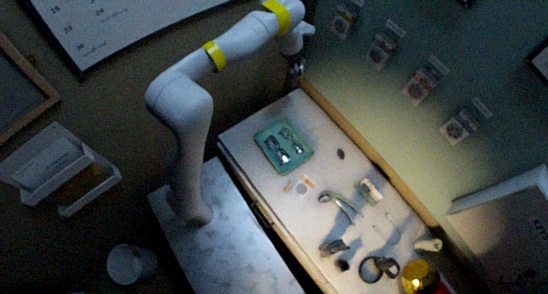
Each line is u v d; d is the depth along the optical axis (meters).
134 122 0.710
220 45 0.404
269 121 1.010
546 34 0.261
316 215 0.863
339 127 1.027
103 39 0.433
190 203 0.628
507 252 0.476
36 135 0.468
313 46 0.835
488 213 0.490
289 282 0.896
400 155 0.782
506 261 0.489
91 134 0.615
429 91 0.527
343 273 0.783
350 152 0.981
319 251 0.810
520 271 0.454
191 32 0.598
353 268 0.792
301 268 1.075
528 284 0.509
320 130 1.012
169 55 0.610
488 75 0.403
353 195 0.905
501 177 0.486
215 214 0.984
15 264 0.703
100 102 0.562
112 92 0.568
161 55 0.592
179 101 0.345
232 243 0.942
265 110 1.031
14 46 0.298
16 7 0.257
